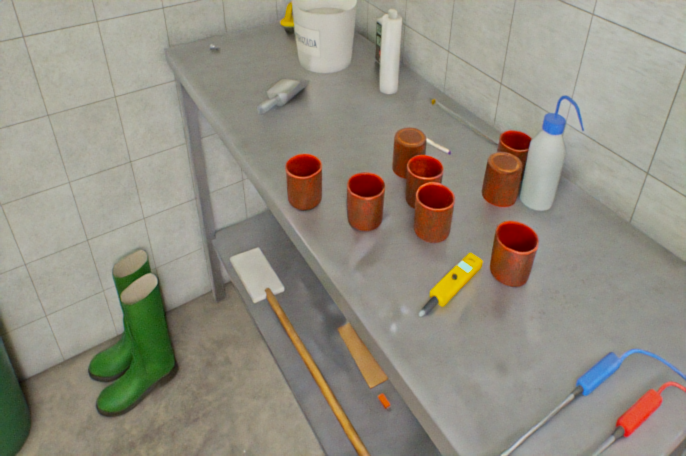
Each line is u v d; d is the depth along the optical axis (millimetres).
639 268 977
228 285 2235
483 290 929
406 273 955
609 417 756
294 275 1883
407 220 1063
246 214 2141
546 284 942
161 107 1736
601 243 1025
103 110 1632
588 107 1085
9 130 1505
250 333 2054
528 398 775
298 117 1352
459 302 907
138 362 1781
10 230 1629
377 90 1467
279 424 1781
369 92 1458
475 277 951
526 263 904
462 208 1095
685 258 993
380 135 1296
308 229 1037
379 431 1459
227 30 1751
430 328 865
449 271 961
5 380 1588
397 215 1074
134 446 1715
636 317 891
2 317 1736
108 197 1767
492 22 1247
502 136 1171
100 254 1842
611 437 720
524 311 896
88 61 1546
